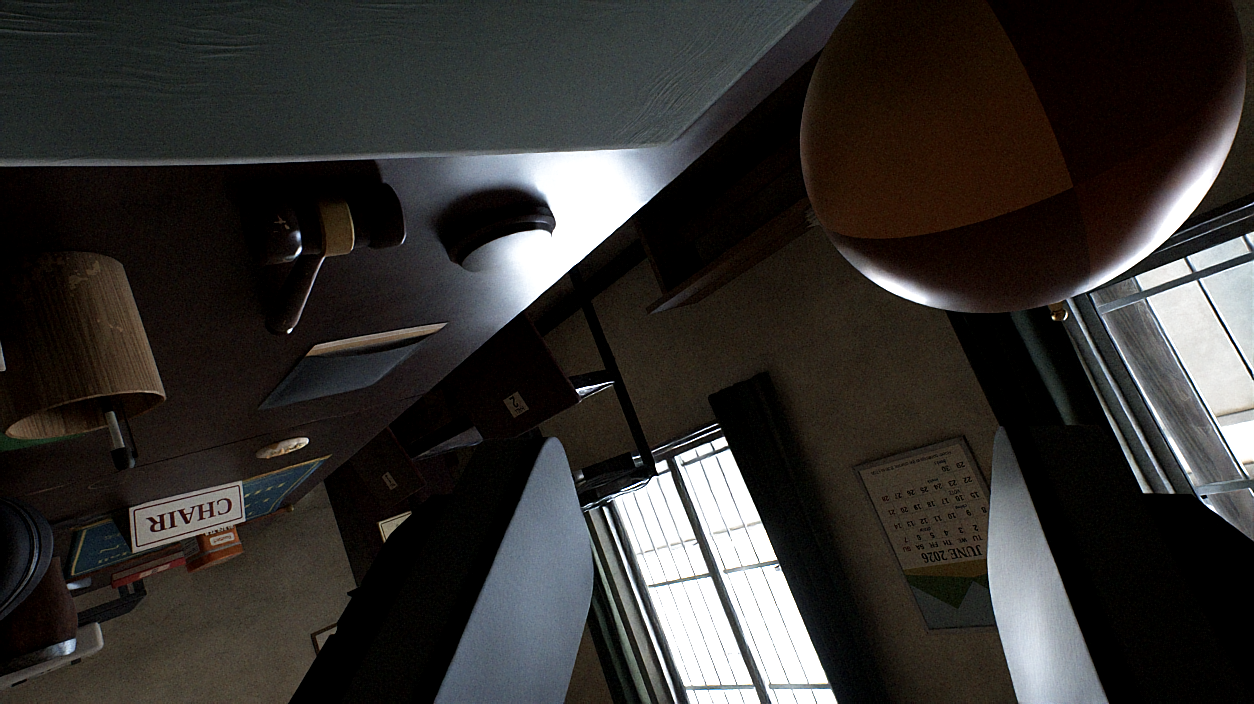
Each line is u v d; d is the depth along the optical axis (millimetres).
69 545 1526
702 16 545
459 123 556
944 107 352
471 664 57
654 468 2844
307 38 421
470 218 727
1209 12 347
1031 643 62
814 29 632
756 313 3249
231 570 4747
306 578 4941
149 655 4426
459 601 59
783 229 2720
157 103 429
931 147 359
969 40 347
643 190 831
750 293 3252
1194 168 358
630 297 3848
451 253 756
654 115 664
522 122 589
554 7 472
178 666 4475
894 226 387
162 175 493
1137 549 53
